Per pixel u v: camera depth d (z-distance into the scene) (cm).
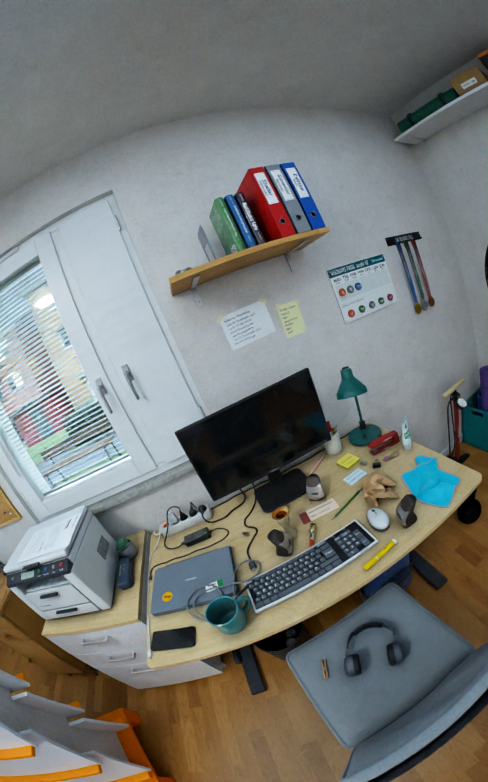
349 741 23.9
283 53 48.2
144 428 111.1
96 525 95.3
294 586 61.4
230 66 53.7
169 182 89.9
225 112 85.5
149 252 95.1
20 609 77.0
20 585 60.2
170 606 66.5
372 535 66.4
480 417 137.4
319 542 73.3
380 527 66.6
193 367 108.3
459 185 97.3
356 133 100.8
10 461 96.5
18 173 63.0
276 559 75.3
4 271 81.0
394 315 126.3
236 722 57.4
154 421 110.3
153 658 49.9
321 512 86.6
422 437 148.7
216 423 93.5
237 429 95.8
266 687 73.6
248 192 83.8
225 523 101.6
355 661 45.0
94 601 68.1
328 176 103.8
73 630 61.2
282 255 107.4
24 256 82.5
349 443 117.2
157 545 101.7
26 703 27.4
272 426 98.7
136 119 71.2
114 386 104.9
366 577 55.8
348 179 106.2
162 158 86.2
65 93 38.5
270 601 59.4
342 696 39.0
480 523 99.6
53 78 28.8
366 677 42.3
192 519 106.3
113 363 101.9
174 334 104.0
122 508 112.3
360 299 118.9
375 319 123.8
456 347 143.8
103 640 61.6
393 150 107.5
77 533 80.6
